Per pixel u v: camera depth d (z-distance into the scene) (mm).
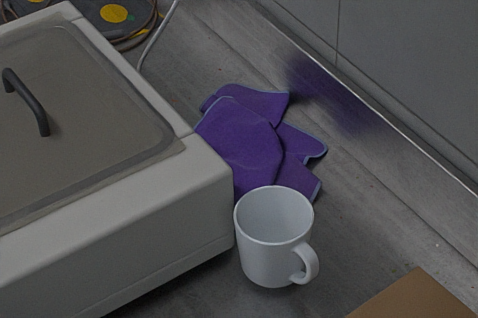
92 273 999
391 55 1107
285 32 1263
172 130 1075
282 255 1035
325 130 1271
